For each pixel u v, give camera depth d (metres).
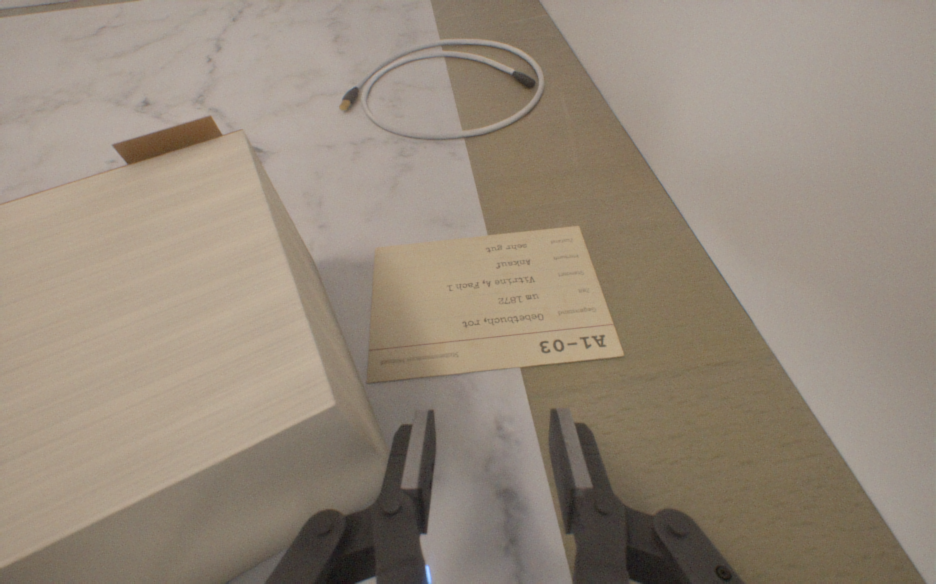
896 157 0.159
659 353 0.242
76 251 0.169
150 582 0.149
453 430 0.221
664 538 0.111
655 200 0.317
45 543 0.105
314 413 0.122
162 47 0.541
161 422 0.123
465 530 0.193
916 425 0.166
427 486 0.141
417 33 0.519
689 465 0.205
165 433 0.121
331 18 0.564
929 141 0.148
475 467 0.209
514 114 0.400
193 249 0.165
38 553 0.106
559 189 0.332
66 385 0.132
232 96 0.452
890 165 0.161
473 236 0.305
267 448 0.122
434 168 0.356
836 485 0.196
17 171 0.391
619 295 0.267
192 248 0.165
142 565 0.137
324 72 0.472
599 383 0.233
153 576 0.146
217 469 0.117
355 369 0.237
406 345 0.252
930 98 0.145
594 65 0.417
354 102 0.429
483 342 0.250
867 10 0.161
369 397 0.235
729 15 0.231
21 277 0.162
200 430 0.120
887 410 0.177
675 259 0.282
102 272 0.161
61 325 0.146
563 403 0.227
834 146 0.183
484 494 0.202
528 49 0.478
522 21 0.524
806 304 0.210
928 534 0.168
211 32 0.561
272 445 0.122
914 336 0.162
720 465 0.204
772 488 0.197
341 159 0.371
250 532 0.159
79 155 0.401
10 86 0.500
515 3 0.560
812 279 0.204
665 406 0.223
